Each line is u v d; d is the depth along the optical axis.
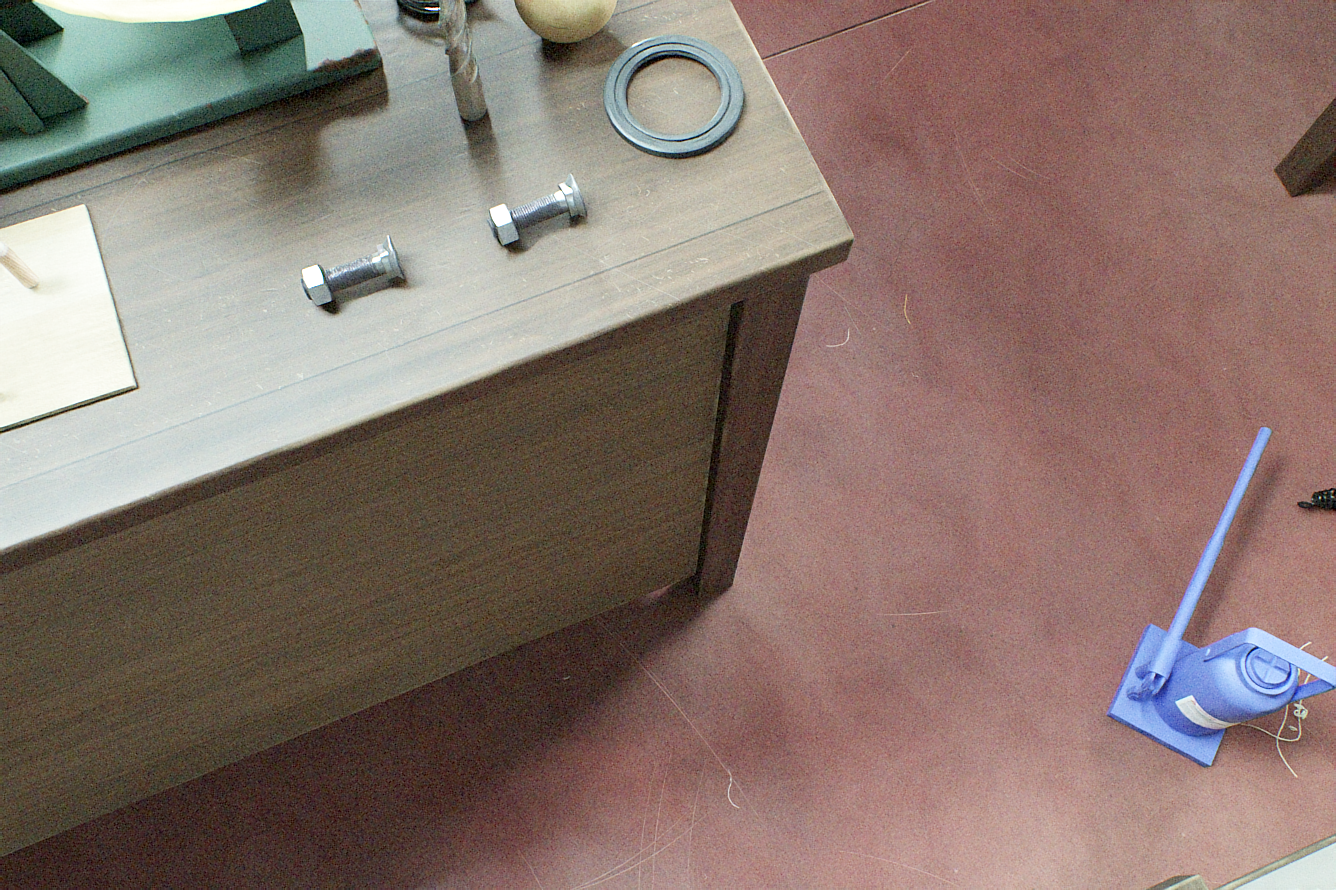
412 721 1.556
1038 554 1.637
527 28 0.809
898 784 1.539
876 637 1.598
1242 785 1.545
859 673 1.583
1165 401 1.709
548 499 1.064
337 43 0.784
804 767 1.544
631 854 1.508
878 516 1.651
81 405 0.721
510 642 1.473
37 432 0.715
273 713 1.335
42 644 0.909
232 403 0.722
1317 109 1.863
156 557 0.850
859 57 1.884
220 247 0.755
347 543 0.969
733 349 0.895
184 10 0.621
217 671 1.128
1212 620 1.612
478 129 0.784
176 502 0.719
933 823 1.525
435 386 0.728
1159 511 1.658
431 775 1.535
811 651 1.591
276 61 0.779
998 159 1.830
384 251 0.729
